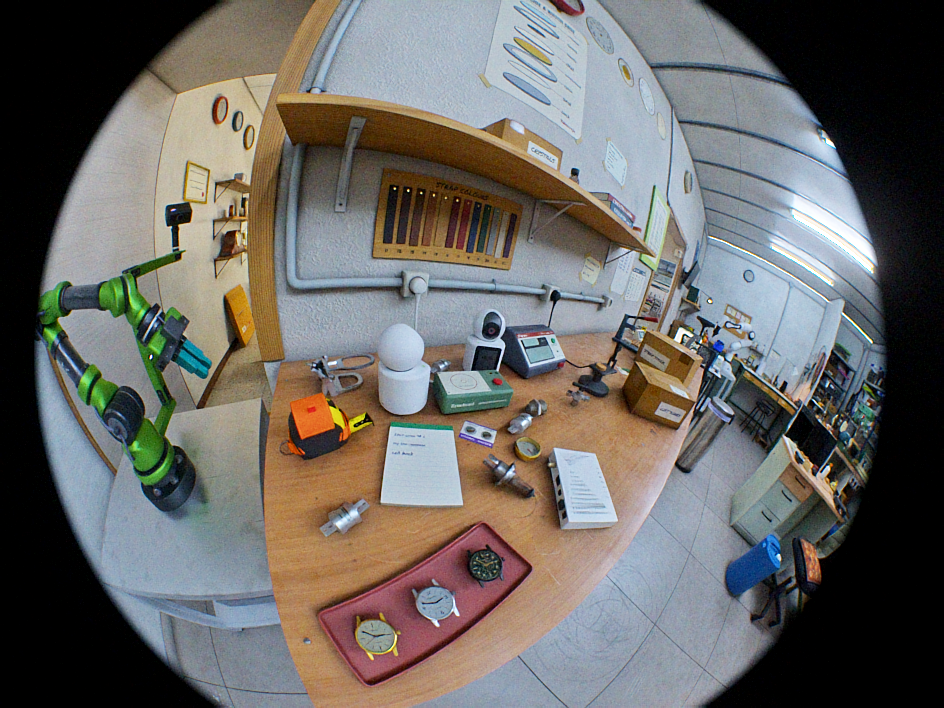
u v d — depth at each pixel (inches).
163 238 20.23
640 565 27.80
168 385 25.33
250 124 40.81
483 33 9.08
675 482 47.90
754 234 48.90
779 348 57.93
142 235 12.30
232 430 16.89
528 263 27.66
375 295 20.55
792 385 47.31
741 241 65.99
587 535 9.28
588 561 7.88
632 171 28.76
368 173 14.77
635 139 25.11
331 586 5.62
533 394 21.02
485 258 24.09
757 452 55.08
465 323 27.37
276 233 13.42
